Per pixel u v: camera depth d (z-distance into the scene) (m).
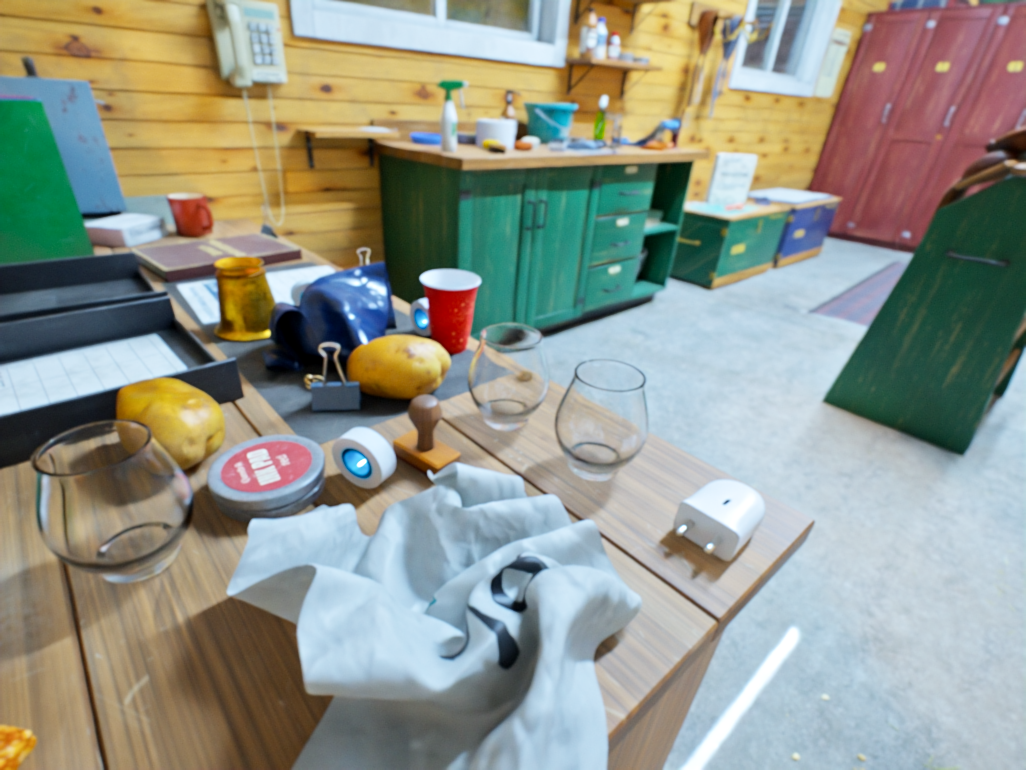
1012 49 3.876
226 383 0.583
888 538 1.476
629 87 3.006
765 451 1.829
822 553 1.412
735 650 1.143
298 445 0.484
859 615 1.241
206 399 0.486
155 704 0.302
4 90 1.168
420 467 0.496
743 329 2.860
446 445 0.512
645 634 0.359
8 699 0.300
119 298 0.723
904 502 1.621
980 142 4.142
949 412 1.852
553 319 2.530
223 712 0.300
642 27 2.876
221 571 0.388
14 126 0.819
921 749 0.981
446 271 0.736
